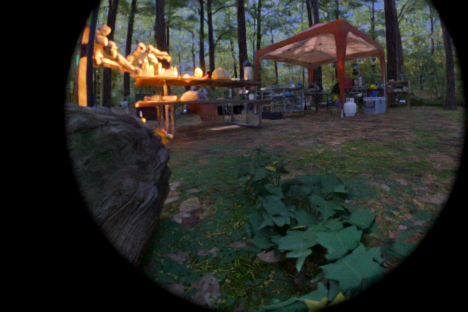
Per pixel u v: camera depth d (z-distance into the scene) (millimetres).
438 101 9201
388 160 1064
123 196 211
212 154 1351
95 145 221
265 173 661
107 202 177
